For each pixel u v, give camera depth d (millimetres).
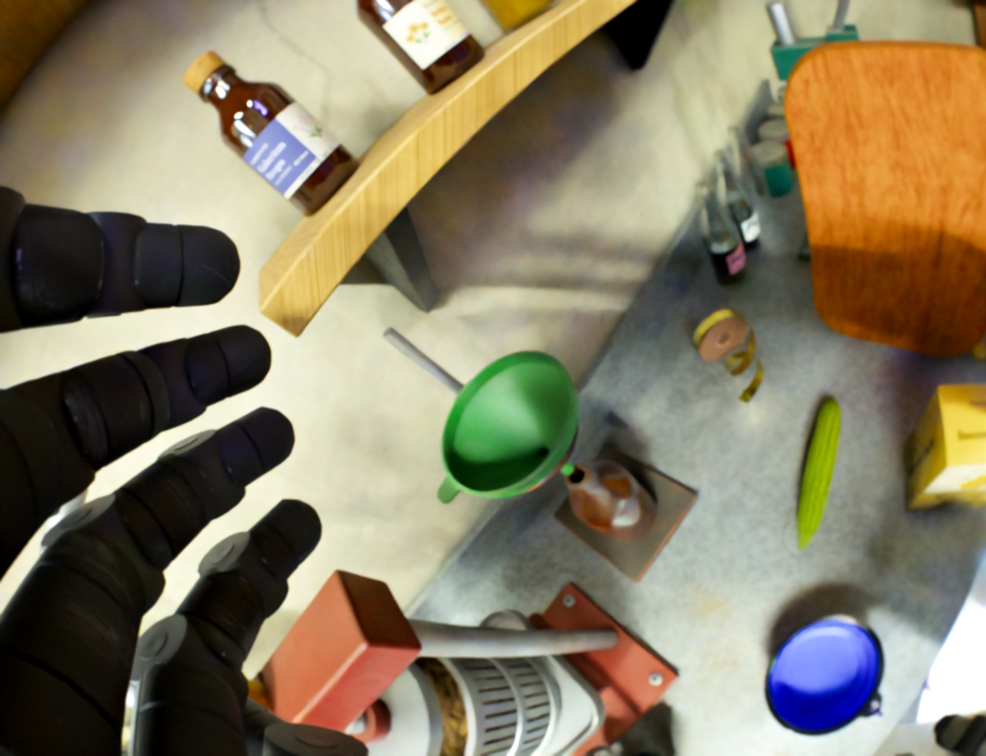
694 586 391
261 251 299
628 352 597
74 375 58
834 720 180
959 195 161
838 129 219
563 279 500
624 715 331
